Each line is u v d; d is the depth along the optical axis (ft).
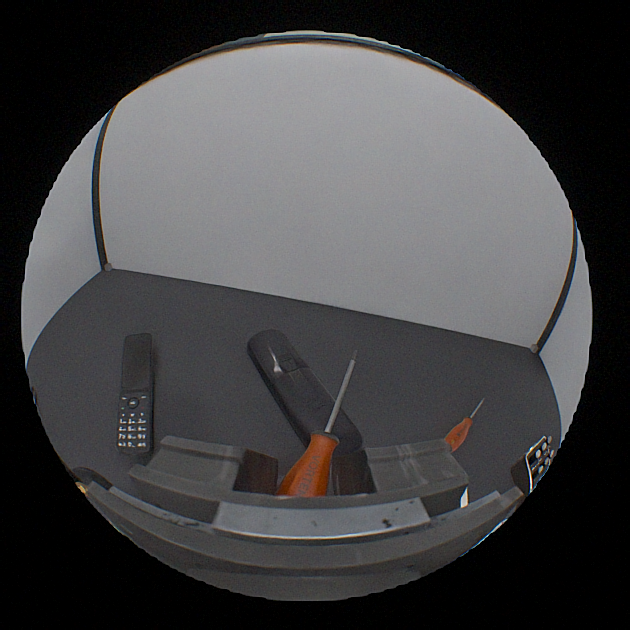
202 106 1.060
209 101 1.039
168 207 1.505
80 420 0.765
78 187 1.170
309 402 0.998
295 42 0.706
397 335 1.580
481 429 1.019
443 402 1.170
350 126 1.080
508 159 0.907
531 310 1.437
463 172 1.080
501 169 0.974
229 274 1.748
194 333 1.390
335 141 1.148
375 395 1.190
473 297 1.512
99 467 0.628
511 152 0.861
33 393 0.624
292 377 1.089
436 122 0.945
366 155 1.165
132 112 1.006
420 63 0.656
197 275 1.797
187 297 1.658
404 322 1.701
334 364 1.333
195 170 1.335
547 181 0.812
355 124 1.068
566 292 1.182
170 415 0.958
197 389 1.097
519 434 0.951
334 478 0.399
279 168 1.285
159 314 1.480
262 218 1.480
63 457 0.503
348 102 0.991
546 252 1.148
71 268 1.429
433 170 1.128
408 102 0.913
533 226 1.094
